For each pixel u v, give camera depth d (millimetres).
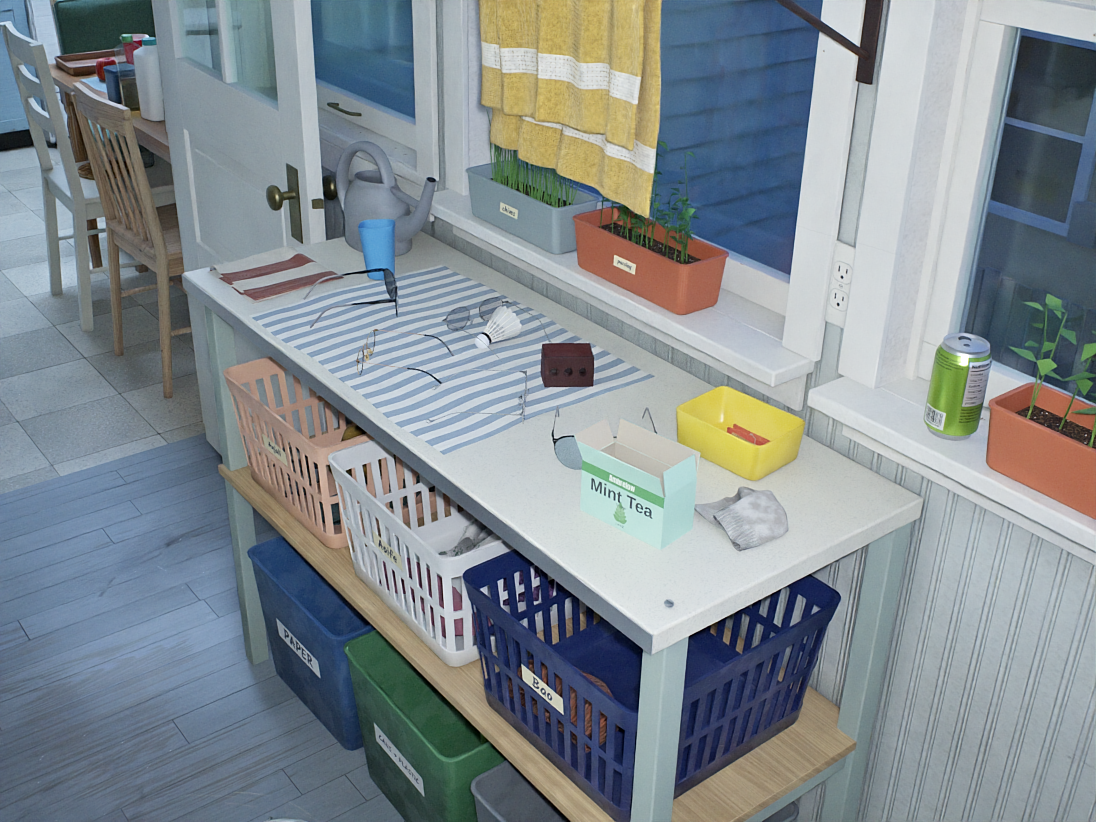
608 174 1512
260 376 2368
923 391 1632
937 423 1507
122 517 3160
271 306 2133
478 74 2216
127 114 3339
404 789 2225
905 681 1749
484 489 1623
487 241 2147
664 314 1836
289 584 2605
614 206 1941
